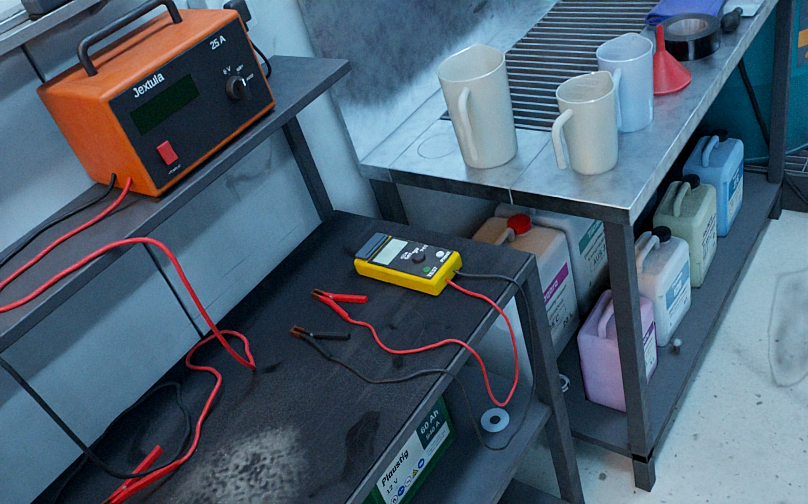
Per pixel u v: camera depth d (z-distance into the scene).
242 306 1.416
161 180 1.035
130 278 1.245
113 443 1.219
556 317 1.975
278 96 1.229
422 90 1.749
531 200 1.394
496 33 1.957
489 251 1.358
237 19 1.084
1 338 0.891
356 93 1.568
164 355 1.332
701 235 2.007
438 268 1.296
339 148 1.592
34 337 1.131
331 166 1.583
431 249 1.342
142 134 0.997
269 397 1.211
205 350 1.343
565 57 1.766
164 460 1.162
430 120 1.691
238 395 1.232
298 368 1.246
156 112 1.007
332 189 1.600
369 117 1.617
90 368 1.218
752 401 1.964
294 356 1.271
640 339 1.528
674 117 1.453
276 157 1.453
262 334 1.337
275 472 1.089
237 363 1.294
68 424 1.206
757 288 2.260
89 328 1.202
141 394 1.309
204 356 1.331
